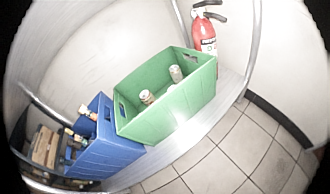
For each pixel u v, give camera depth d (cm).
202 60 32.0
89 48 33.1
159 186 40.5
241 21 22.9
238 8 19.0
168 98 24.2
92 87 45.4
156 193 37.6
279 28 9.8
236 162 33.5
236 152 36.8
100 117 25.2
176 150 33.2
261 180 18.8
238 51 36.5
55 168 14.0
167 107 26.4
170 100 25.4
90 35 29.6
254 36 19.2
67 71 30.2
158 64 47.9
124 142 28.1
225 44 40.9
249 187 20.5
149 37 49.5
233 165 33.3
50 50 13.8
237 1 16.5
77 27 21.4
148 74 48.3
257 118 40.5
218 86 43.1
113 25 33.9
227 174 31.8
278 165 16.8
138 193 39.6
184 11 43.4
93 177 25.5
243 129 42.1
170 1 35.6
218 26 35.5
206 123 35.1
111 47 40.6
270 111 34.4
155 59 45.2
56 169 14.3
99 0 15.9
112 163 27.5
